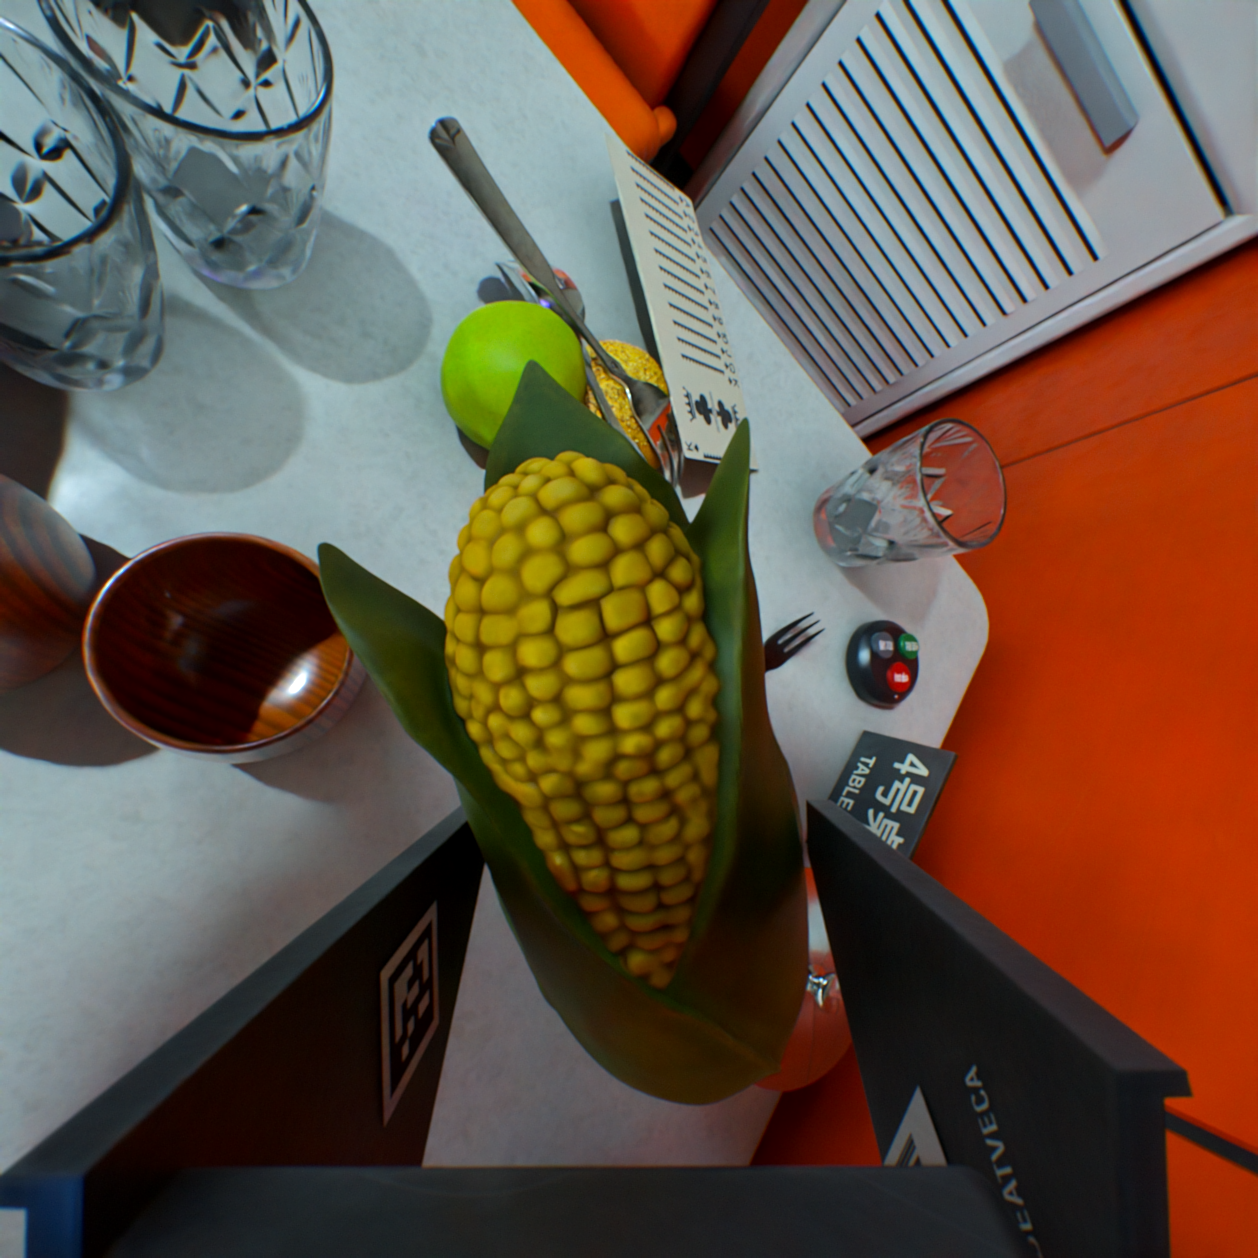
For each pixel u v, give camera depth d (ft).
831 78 2.391
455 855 0.304
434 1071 0.270
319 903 0.831
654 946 0.275
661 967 0.282
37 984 0.695
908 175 2.491
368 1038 0.207
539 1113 0.932
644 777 0.246
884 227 2.687
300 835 0.830
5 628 0.549
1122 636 1.416
